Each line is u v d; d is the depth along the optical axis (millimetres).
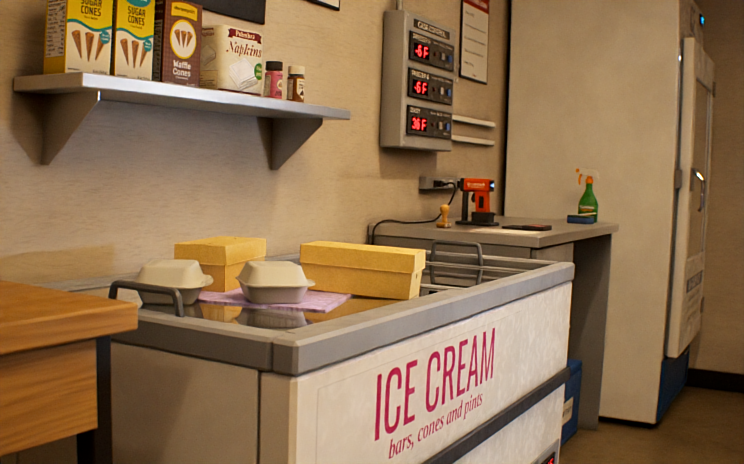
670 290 3529
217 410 1234
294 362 1158
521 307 1988
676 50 3415
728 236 4210
